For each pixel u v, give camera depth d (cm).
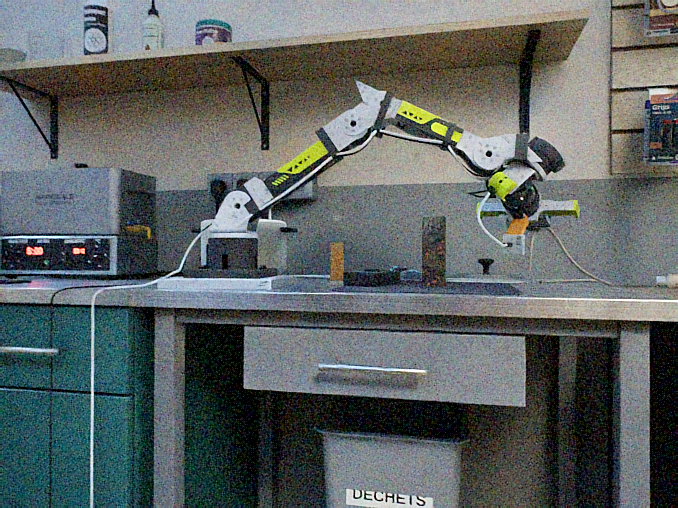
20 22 168.6
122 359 92.1
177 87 154.7
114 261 122.2
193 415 114.1
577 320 79.0
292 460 147.9
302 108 147.7
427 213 139.9
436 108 139.4
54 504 95.0
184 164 155.7
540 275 133.5
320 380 87.3
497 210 103.6
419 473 99.2
